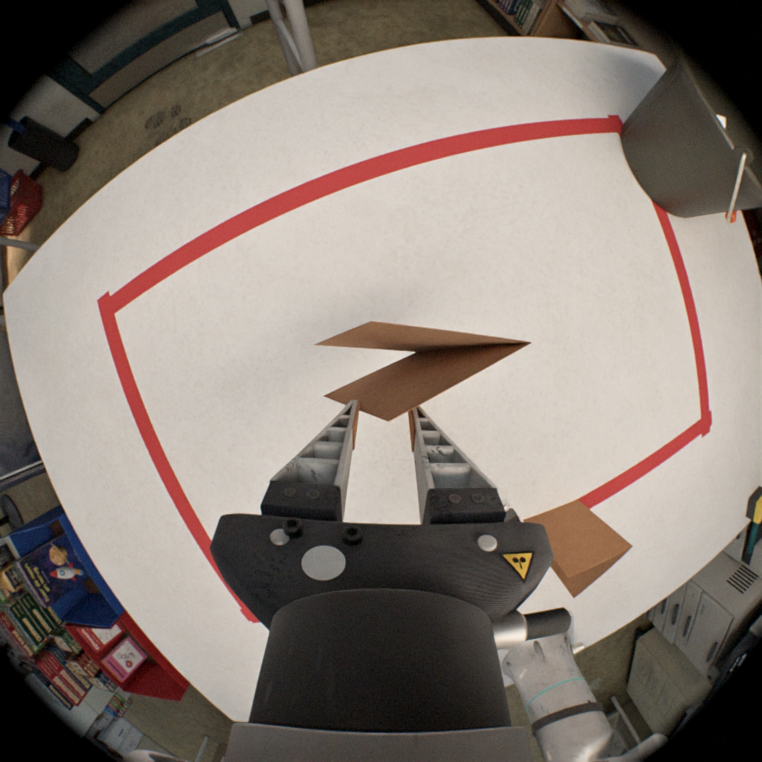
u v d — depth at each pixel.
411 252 0.413
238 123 0.385
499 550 0.082
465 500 0.105
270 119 0.385
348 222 0.408
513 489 0.454
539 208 0.401
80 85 0.795
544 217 0.402
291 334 0.428
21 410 0.810
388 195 0.403
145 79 1.064
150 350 0.432
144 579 0.491
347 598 0.056
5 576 0.611
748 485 0.461
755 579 0.597
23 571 0.659
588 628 0.501
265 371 0.435
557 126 0.378
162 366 0.435
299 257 0.415
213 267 0.416
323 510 0.101
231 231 0.410
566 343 0.426
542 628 0.067
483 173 0.396
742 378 0.427
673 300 0.412
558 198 0.397
